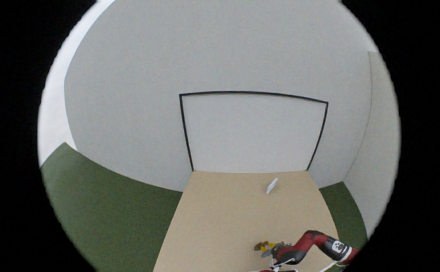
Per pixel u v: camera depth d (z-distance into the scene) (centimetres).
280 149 110.9
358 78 54.6
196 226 72.6
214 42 82.6
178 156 146.5
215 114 103.1
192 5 59.9
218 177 126.5
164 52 89.2
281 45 74.4
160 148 144.9
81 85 106.6
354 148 103.6
